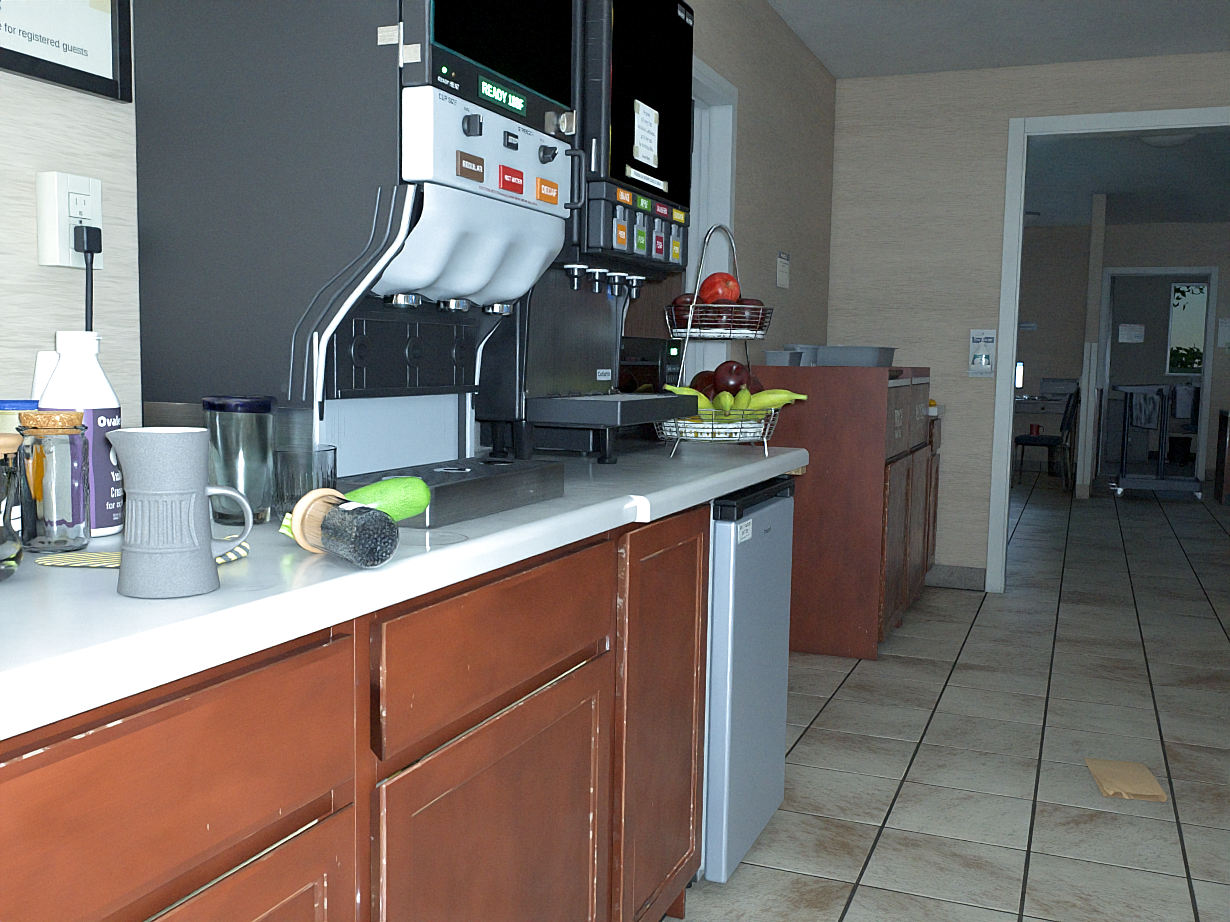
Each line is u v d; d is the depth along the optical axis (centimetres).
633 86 189.4
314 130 139.3
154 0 146.8
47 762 79.8
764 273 468.0
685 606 211.3
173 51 146.3
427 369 163.3
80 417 119.4
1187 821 285.5
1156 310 1369.4
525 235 157.4
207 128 145.3
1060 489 1032.8
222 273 146.3
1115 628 492.7
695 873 240.3
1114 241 1149.6
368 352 148.8
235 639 93.3
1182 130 523.1
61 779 81.0
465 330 172.6
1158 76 519.8
